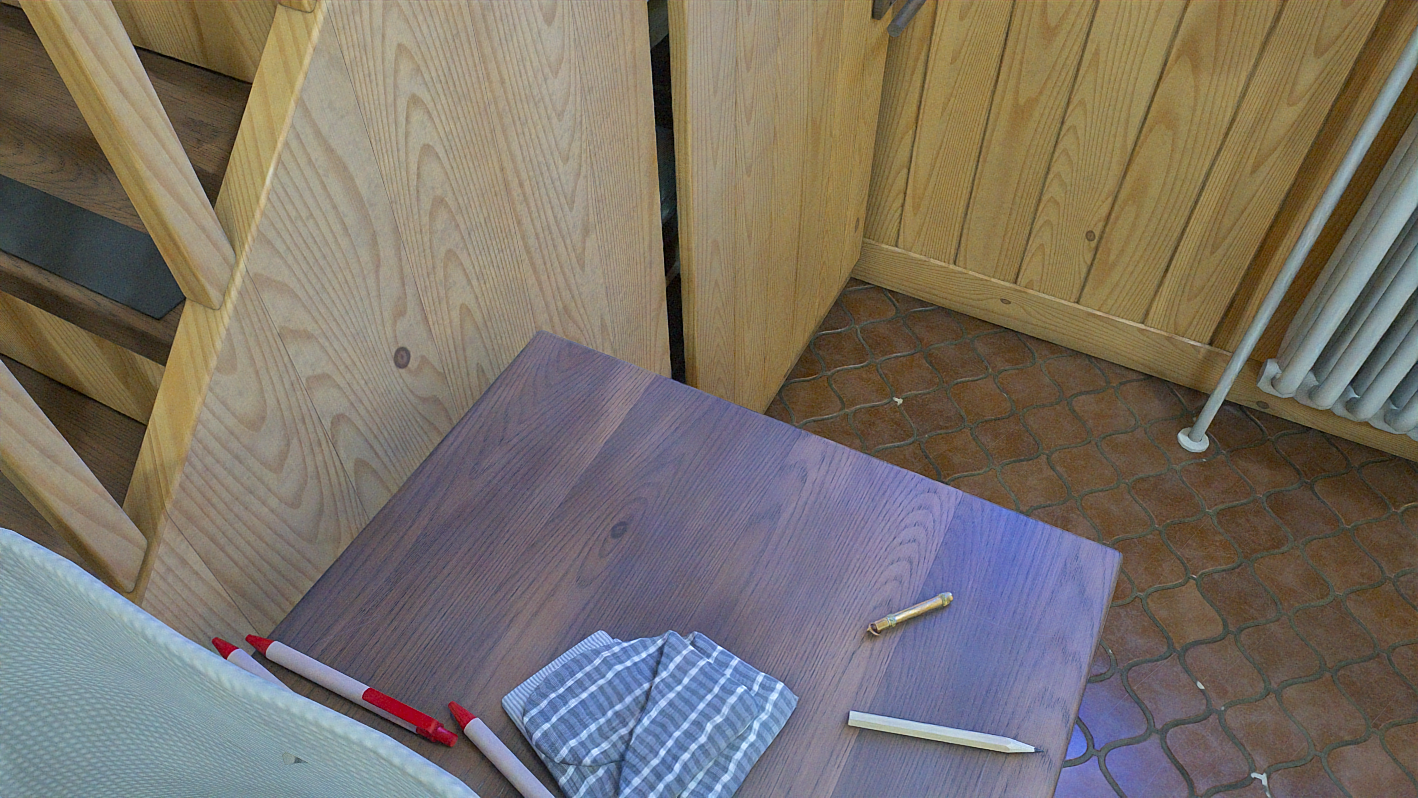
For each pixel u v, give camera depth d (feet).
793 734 1.699
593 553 1.942
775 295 4.118
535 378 2.246
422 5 1.783
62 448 1.458
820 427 4.809
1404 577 4.223
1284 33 3.645
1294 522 4.413
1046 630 1.820
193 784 1.275
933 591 1.876
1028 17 4.051
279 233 1.669
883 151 4.838
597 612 1.857
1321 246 4.131
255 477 1.821
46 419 1.419
